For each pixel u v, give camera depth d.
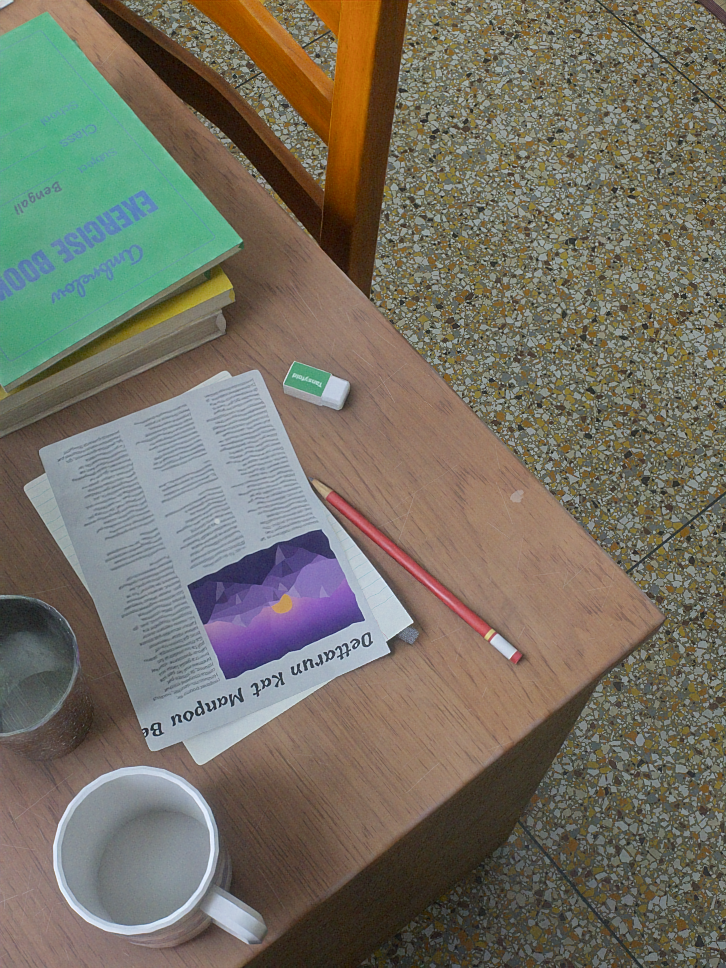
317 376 0.836
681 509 1.639
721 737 1.521
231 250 0.812
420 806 0.736
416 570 0.787
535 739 0.893
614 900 1.446
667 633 1.573
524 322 1.750
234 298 0.836
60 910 0.712
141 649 0.772
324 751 0.749
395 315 1.754
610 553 1.615
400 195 1.835
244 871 0.721
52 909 0.712
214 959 0.702
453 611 0.783
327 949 1.048
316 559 0.785
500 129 1.883
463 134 1.879
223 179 0.913
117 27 1.167
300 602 0.776
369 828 0.731
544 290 1.771
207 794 0.738
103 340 0.809
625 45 1.949
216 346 0.858
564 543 0.801
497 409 1.696
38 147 0.841
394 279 1.777
